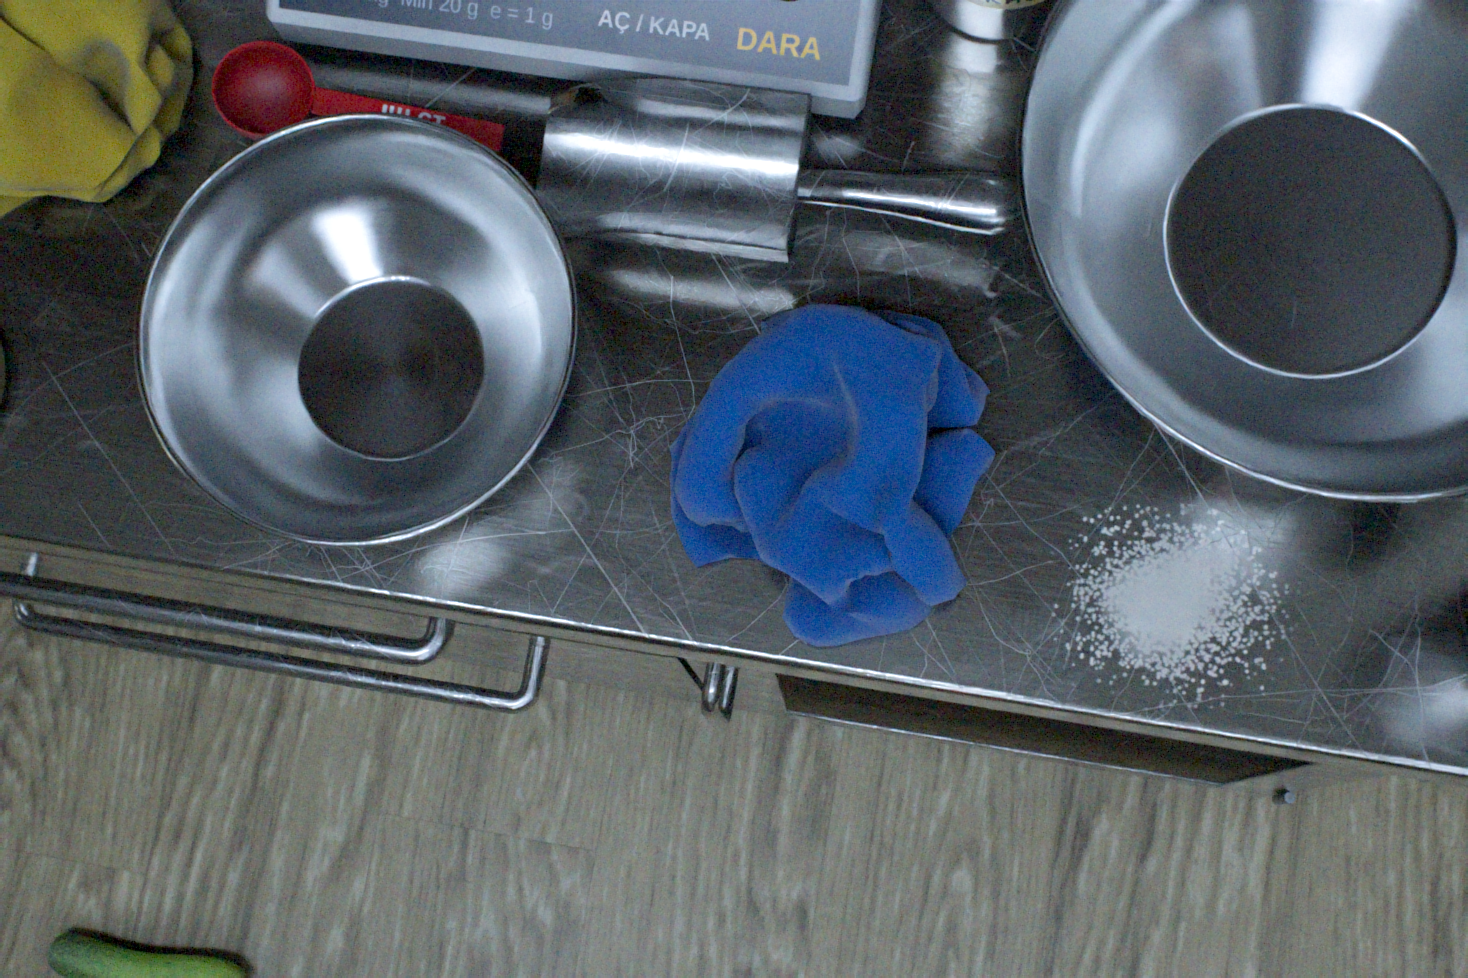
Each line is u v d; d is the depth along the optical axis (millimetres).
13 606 1266
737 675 1152
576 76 792
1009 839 1585
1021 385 774
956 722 1297
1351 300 770
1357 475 706
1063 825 1584
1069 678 752
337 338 795
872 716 1372
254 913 1614
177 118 815
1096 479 765
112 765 1644
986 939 1572
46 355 803
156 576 1208
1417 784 1572
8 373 802
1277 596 752
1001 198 747
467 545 777
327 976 1601
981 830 1588
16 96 773
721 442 738
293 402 788
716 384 736
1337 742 741
